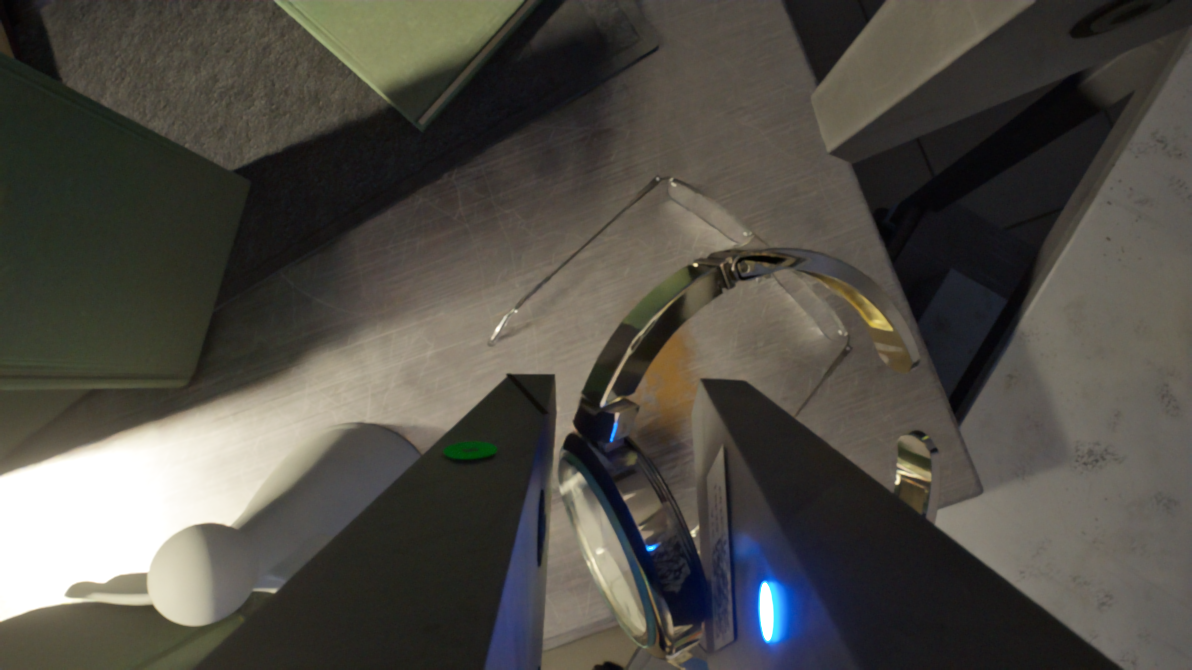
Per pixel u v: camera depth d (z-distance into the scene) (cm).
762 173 44.2
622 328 10.6
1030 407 48.2
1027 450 47.9
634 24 45.2
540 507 8.1
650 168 44.8
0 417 41.7
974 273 105.2
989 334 52.9
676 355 43.6
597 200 44.9
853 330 43.1
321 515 35.4
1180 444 47.3
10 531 45.9
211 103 46.9
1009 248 105.1
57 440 46.2
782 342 43.3
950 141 128.8
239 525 32.1
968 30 6.0
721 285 10.4
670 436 43.3
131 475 45.6
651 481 9.5
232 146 46.5
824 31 132.1
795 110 44.4
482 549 5.5
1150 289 48.2
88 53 47.8
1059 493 47.6
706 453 9.9
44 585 45.4
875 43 7.0
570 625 42.8
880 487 6.9
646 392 43.7
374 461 40.7
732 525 8.0
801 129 44.3
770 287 43.6
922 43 6.4
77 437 46.1
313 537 34.4
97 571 45.3
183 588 27.5
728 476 8.3
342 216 45.6
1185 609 46.4
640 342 10.0
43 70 48.0
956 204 107.6
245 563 28.9
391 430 44.6
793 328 43.3
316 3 44.7
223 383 45.7
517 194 45.3
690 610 9.4
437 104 45.0
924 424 42.3
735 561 7.8
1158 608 46.5
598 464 9.7
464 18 43.9
